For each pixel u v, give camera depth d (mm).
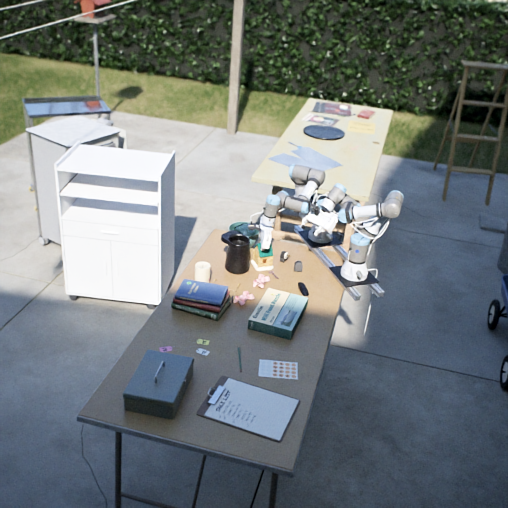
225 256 3174
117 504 2554
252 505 2778
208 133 6948
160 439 2109
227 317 2721
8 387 3293
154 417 2178
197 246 4741
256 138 6926
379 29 7803
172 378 2237
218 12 8168
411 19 7582
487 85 7727
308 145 4645
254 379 2388
